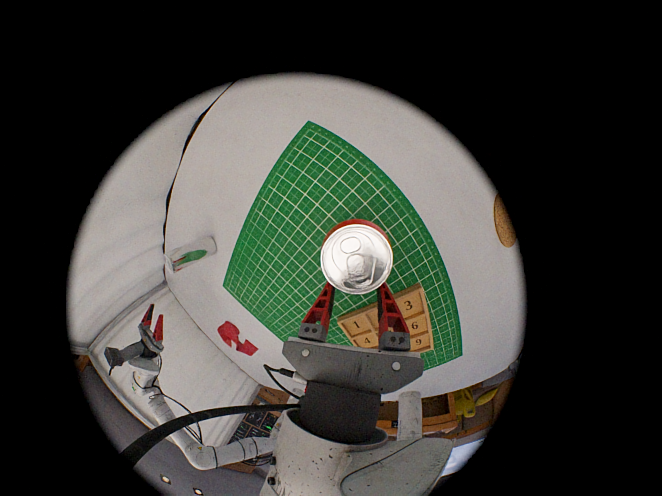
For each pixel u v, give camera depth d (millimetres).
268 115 82
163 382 524
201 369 759
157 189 184
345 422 52
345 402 58
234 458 261
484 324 112
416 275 161
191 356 734
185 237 327
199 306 583
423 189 90
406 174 90
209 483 371
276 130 103
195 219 268
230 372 902
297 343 103
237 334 544
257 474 947
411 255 149
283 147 122
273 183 165
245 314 423
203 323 713
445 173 55
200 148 134
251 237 243
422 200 100
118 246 192
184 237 329
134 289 441
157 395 237
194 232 298
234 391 868
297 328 351
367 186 124
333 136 92
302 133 99
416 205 109
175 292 676
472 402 397
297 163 134
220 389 795
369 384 68
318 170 133
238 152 139
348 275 109
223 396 801
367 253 92
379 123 54
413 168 79
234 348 702
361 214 151
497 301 76
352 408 55
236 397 874
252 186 179
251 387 1004
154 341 215
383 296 104
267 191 176
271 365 609
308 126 89
